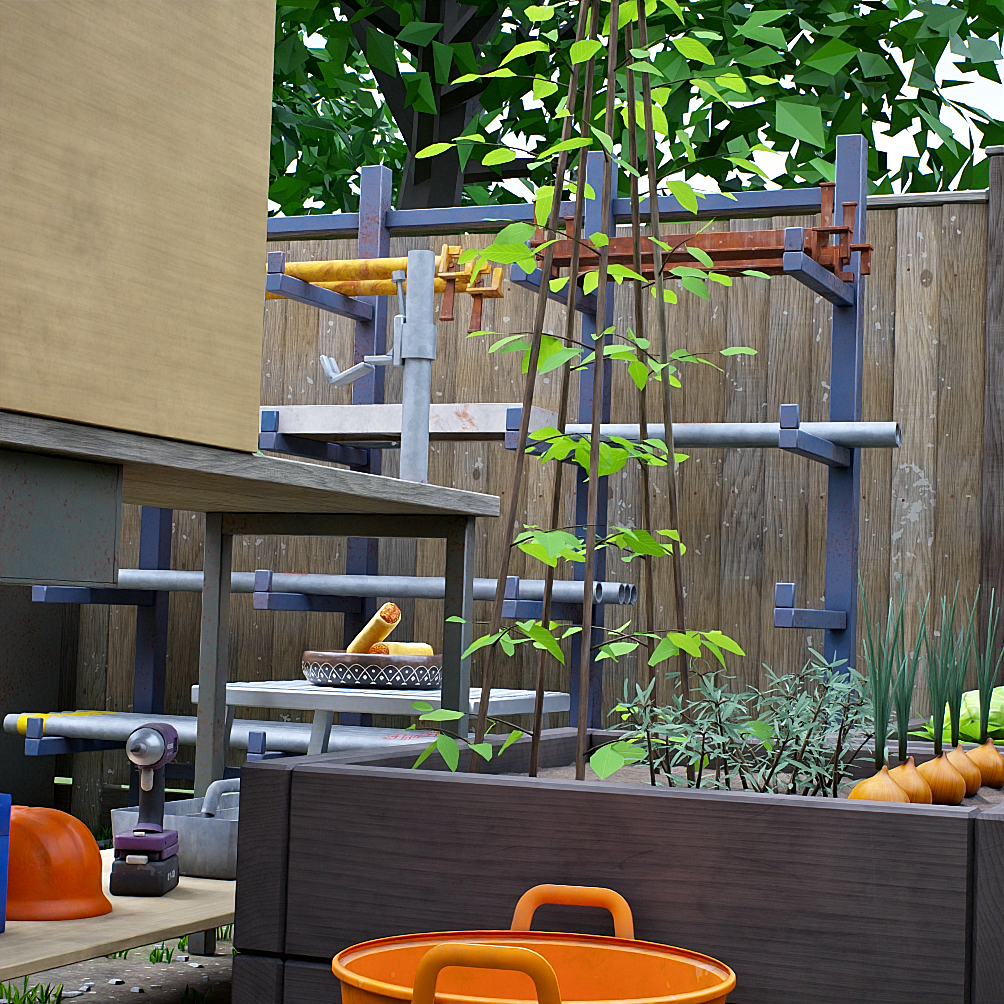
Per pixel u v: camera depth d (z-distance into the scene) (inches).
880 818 82.33
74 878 105.65
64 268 92.13
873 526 179.14
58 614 206.22
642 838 86.31
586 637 102.18
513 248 108.35
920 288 178.85
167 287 100.19
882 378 179.75
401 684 152.68
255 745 173.60
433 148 110.37
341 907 91.80
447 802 90.05
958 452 176.53
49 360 91.13
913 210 179.50
